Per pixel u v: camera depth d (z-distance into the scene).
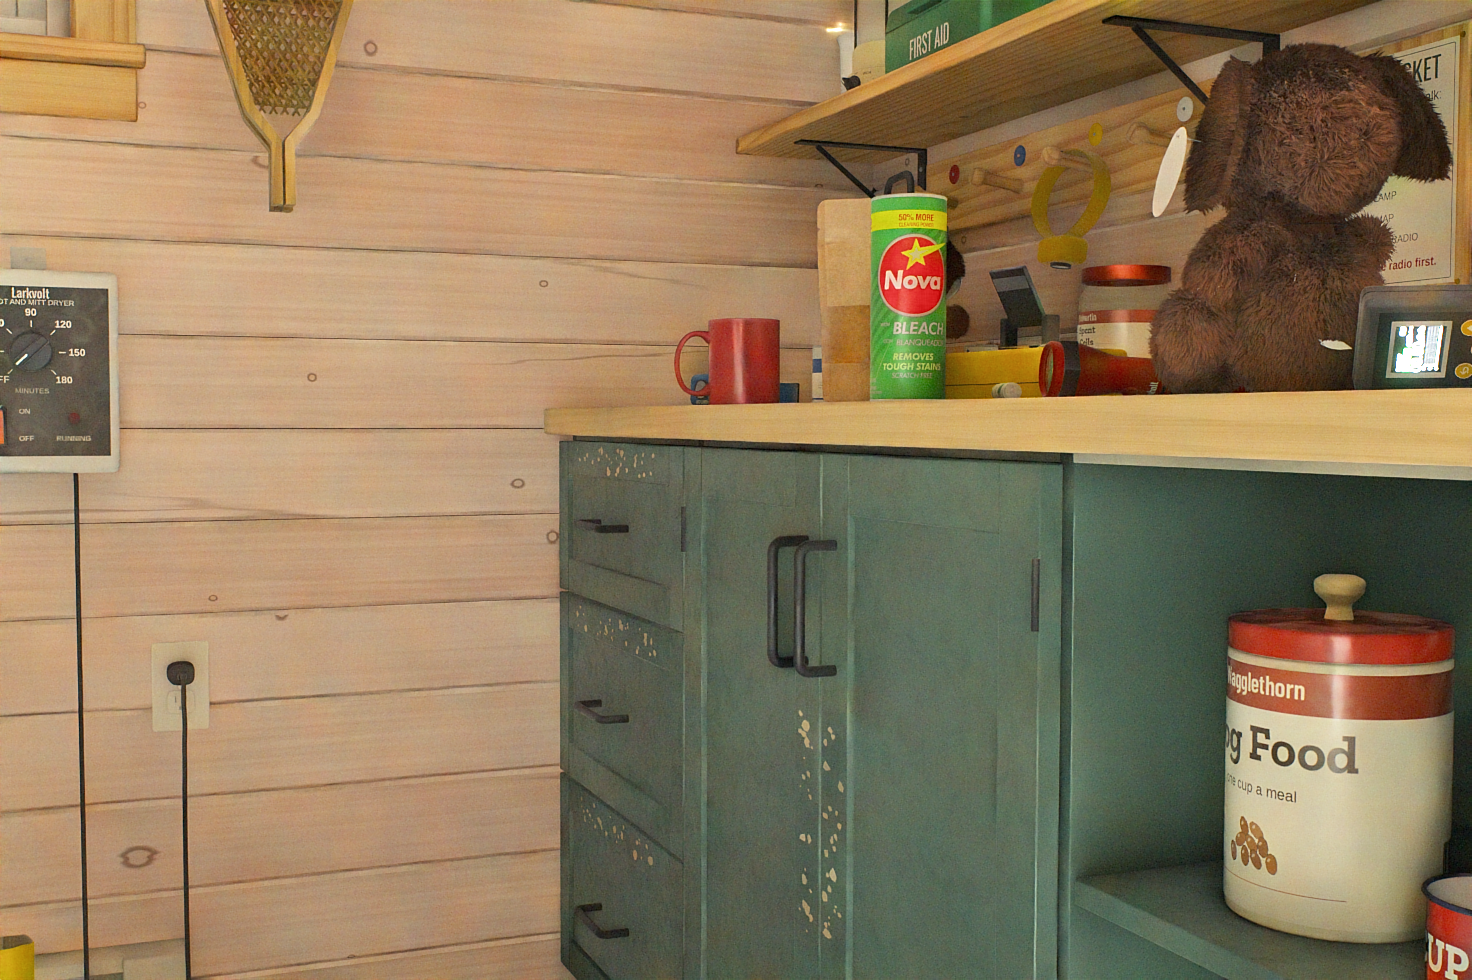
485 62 2.136
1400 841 0.943
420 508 2.128
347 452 2.088
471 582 2.159
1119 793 1.093
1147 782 1.102
